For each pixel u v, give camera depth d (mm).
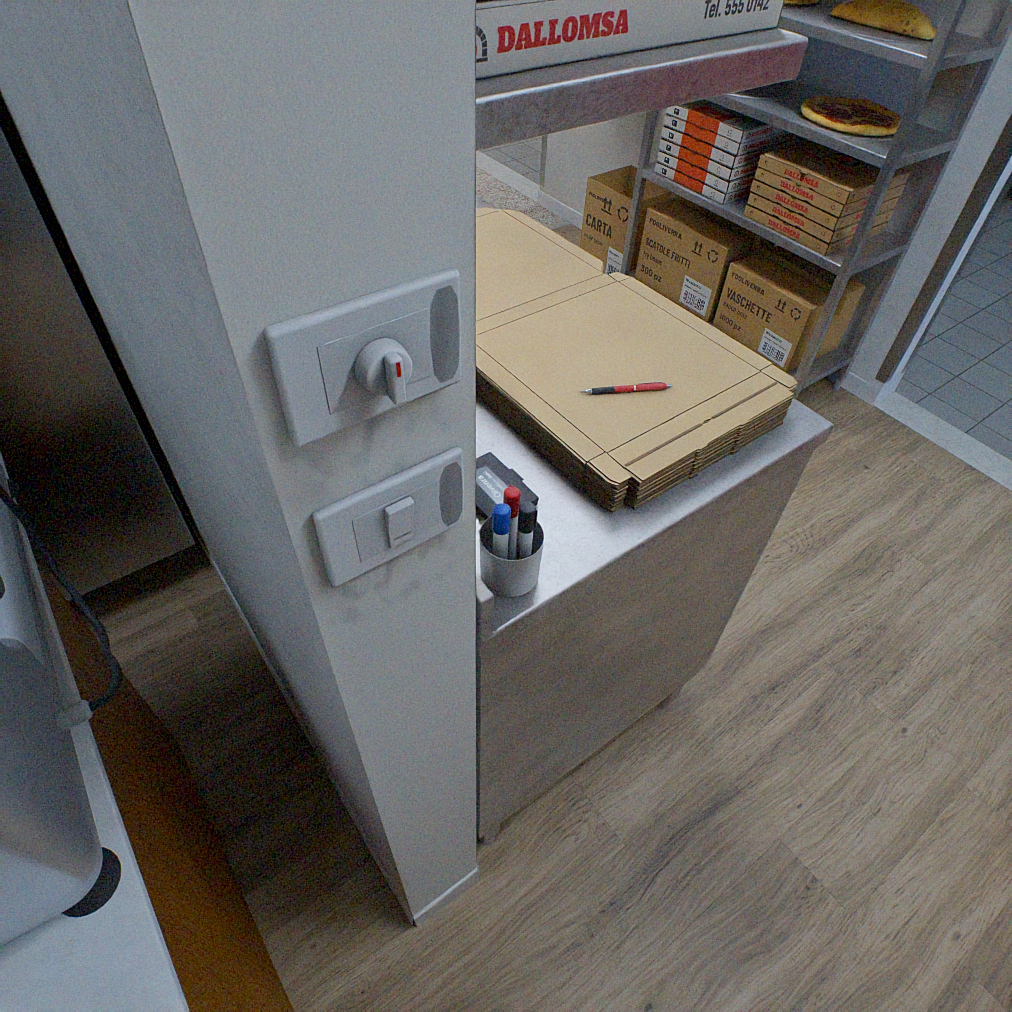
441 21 301
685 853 1459
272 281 331
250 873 1403
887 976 1311
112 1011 567
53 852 539
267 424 382
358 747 703
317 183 314
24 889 529
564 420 953
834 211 1986
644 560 928
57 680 773
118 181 420
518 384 1005
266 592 822
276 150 294
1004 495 2242
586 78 414
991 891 1420
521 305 1154
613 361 1053
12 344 1252
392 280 373
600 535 884
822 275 2358
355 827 1473
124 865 645
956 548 2076
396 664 643
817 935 1358
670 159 2384
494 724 973
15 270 1182
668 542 941
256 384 362
